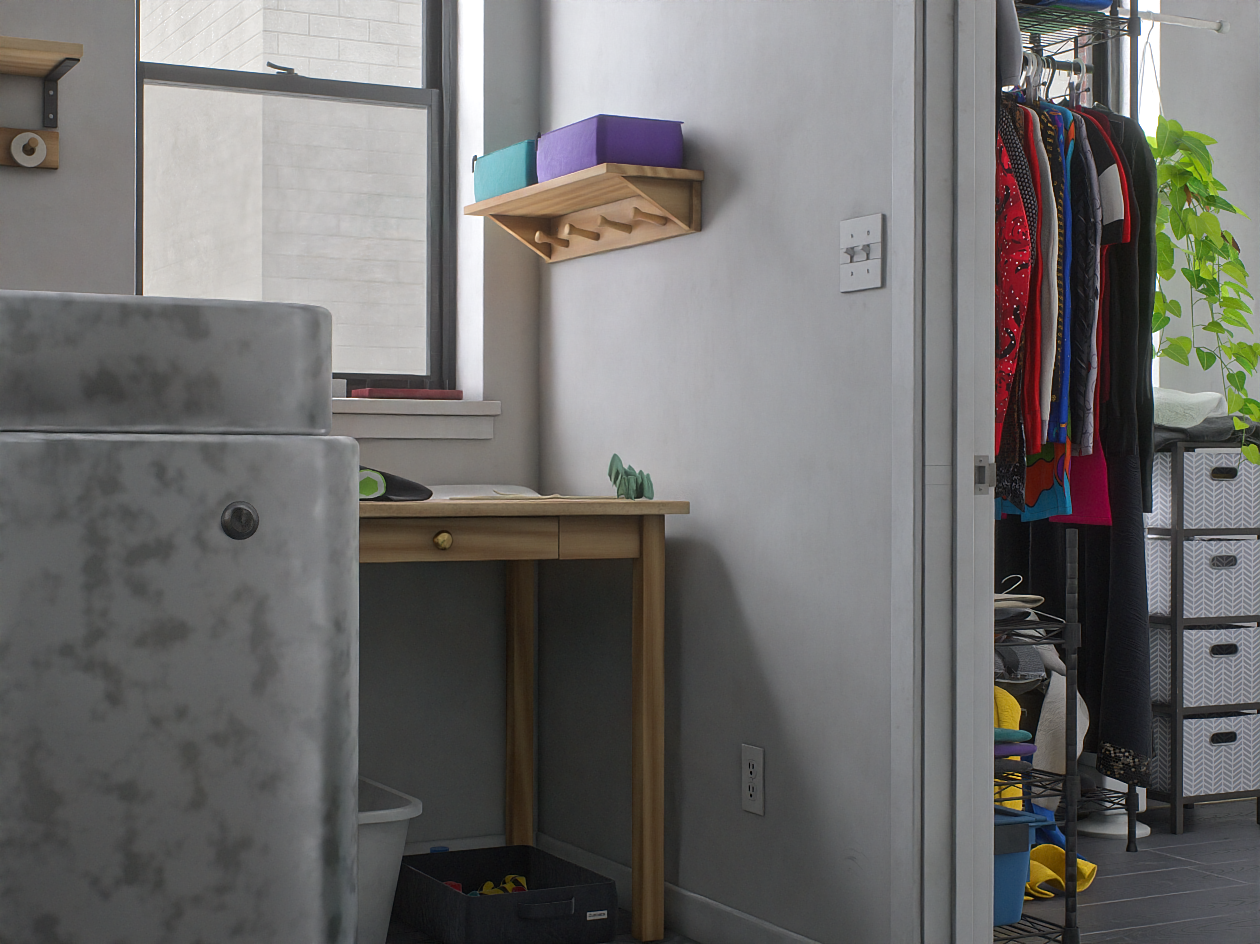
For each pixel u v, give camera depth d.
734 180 3.476
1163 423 4.684
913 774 2.967
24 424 1.265
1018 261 4.100
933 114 2.973
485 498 3.526
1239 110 5.131
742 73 3.452
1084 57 5.264
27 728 1.236
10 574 1.232
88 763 1.254
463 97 4.249
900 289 2.998
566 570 4.086
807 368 3.261
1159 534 4.685
